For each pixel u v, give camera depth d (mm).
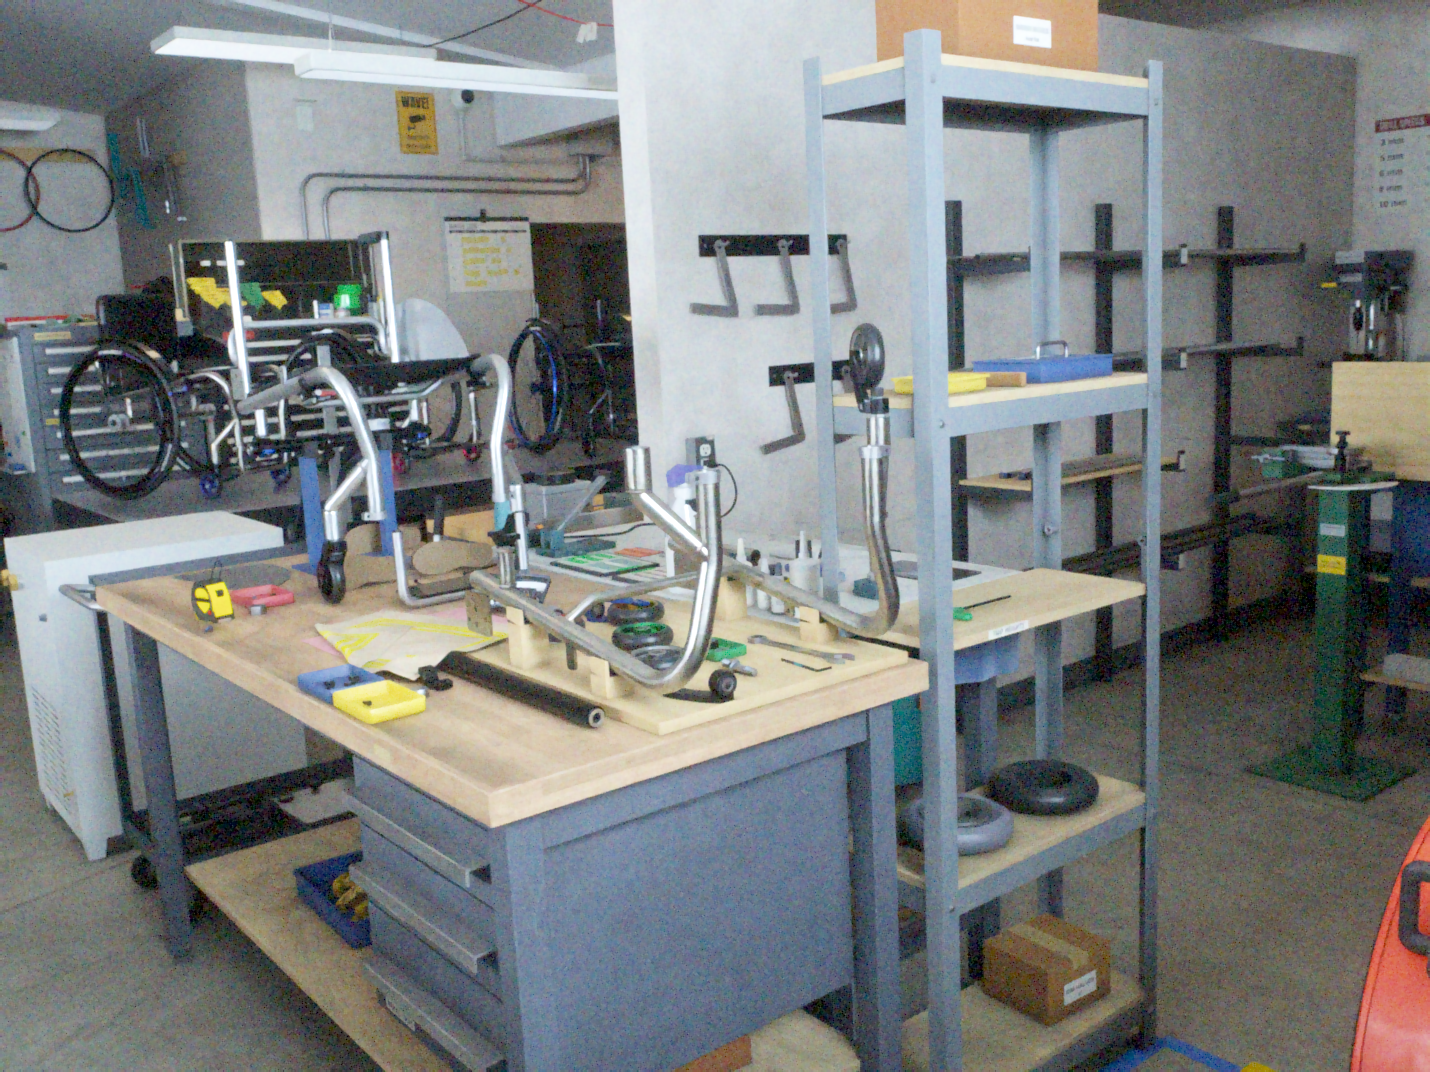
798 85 3726
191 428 6412
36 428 5977
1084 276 4642
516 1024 1664
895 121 2194
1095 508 4821
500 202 7784
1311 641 5315
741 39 3582
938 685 2028
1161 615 5169
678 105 3472
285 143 6953
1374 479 3657
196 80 7355
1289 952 2860
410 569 2973
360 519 4842
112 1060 2659
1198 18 6128
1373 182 5725
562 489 3612
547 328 5737
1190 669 5012
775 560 2868
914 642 2089
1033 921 2577
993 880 2170
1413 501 3932
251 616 2564
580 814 1685
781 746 1896
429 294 7558
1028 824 2325
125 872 3596
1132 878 3260
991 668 2466
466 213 7640
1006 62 1989
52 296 8778
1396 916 1611
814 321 2126
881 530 1891
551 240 10971
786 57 3688
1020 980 2442
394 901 1875
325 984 2469
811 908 2032
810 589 2289
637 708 1785
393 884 1923
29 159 8592
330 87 7074
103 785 3672
